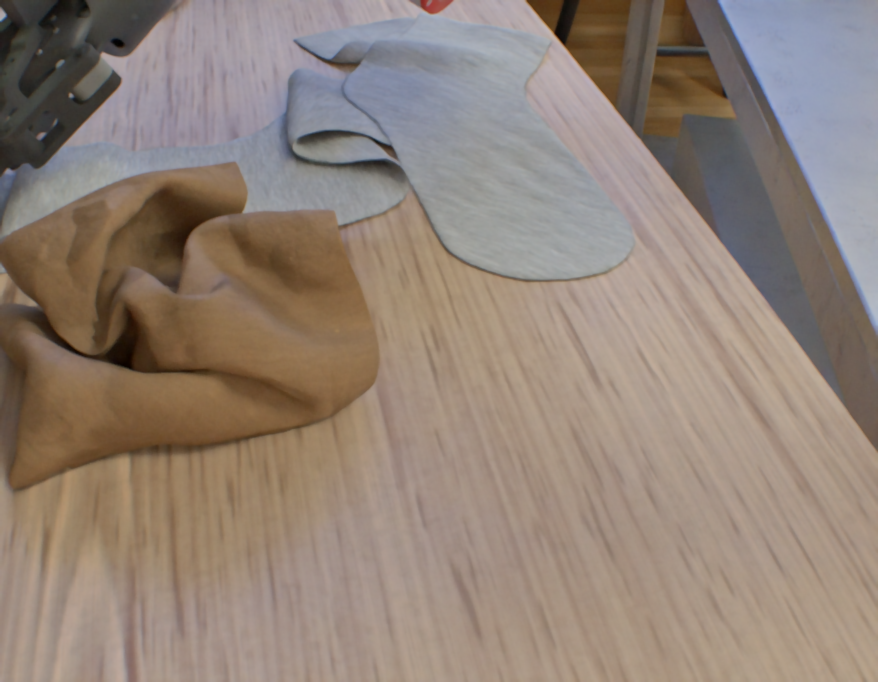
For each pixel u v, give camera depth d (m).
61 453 0.346
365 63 0.662
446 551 0.344
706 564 0.344
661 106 1.977
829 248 0.551
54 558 0.329
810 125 0.661
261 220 0.377
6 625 0.306
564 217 0.521
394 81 0.643
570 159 0.574
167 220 0.414
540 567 0.340
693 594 0.333
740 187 1.182
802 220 0.609
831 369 0.910
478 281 0.474
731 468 0.383
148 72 0.651
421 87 0.637
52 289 0.368
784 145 0.649
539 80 0.669
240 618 0.316
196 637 0.309
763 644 0.317
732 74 0.810
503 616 0.323
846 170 0.610
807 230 0.598
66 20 0.480
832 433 0.401
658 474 0.378
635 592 0.333
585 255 0.493
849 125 0.667
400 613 0.322
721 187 1.179
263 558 0.336
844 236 0.544
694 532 0.355
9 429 0.377
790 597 0.333
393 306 0.455
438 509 0.359
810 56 0.771
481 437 0.390
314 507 0.356
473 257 0.487
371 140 0.564
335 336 0.382
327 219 0.375
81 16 0.477
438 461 0.378
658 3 1.379
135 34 0.502
